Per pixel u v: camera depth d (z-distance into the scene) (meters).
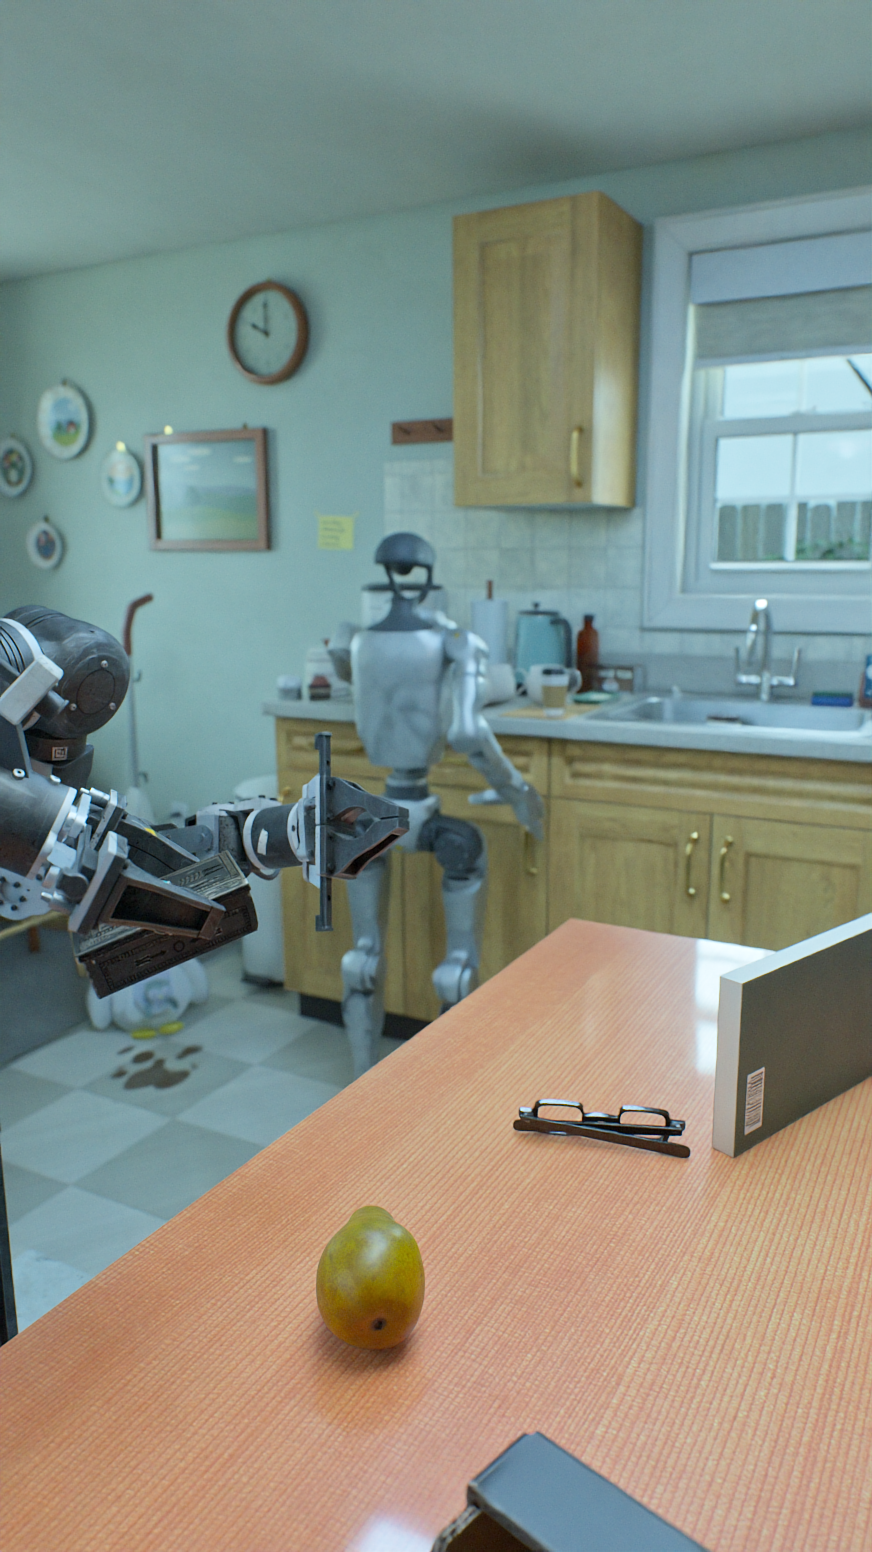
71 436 3.770
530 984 1.274
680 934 2.393
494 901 2.606
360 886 2.404
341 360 3.226
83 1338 0.699
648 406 2.821
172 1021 2.975
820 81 2.242
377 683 2.227
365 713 2.255
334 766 2.758
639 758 2.367
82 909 0.543
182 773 3.817
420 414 3.135
